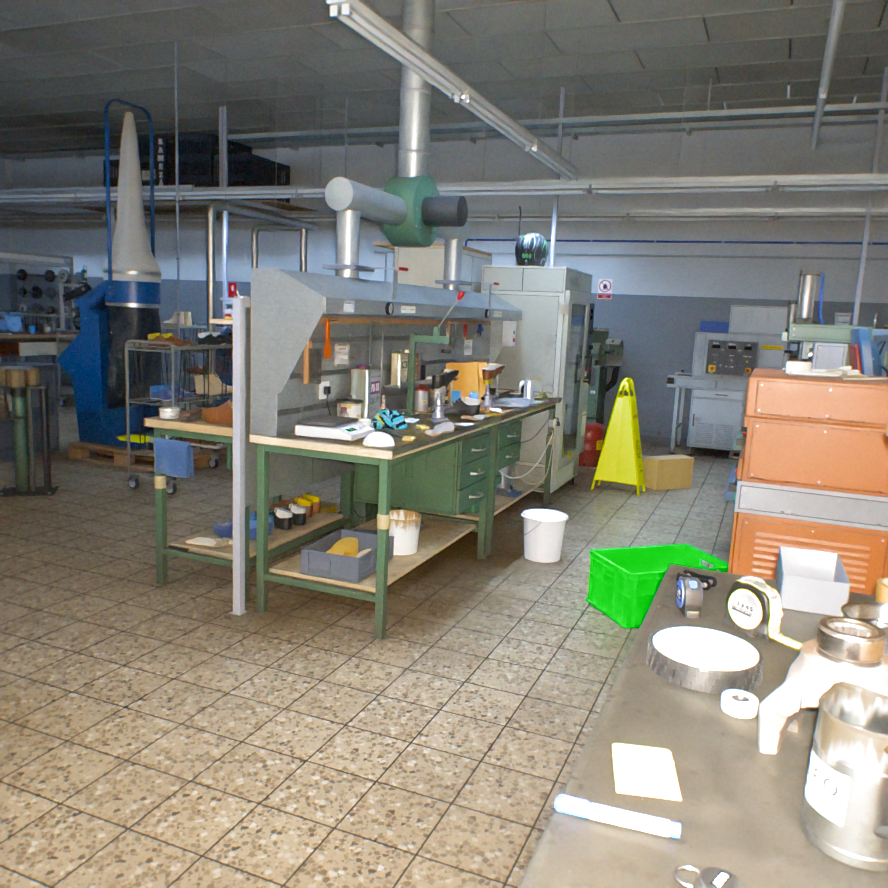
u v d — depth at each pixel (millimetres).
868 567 2821
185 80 8097
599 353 9234
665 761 995
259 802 2304
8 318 10007
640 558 4134
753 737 1069
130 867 2015
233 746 2589
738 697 1144
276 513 4407
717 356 8407
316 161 10817
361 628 3596
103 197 9199
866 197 8393
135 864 2027
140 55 7337
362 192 3962
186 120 9902
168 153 10923
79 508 5409
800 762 1013
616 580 3818
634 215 8893
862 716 893
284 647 3358
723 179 6724
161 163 10464
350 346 4055
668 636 1333
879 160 8302
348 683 3062
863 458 2780
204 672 3098
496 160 9861
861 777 805
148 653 3241
